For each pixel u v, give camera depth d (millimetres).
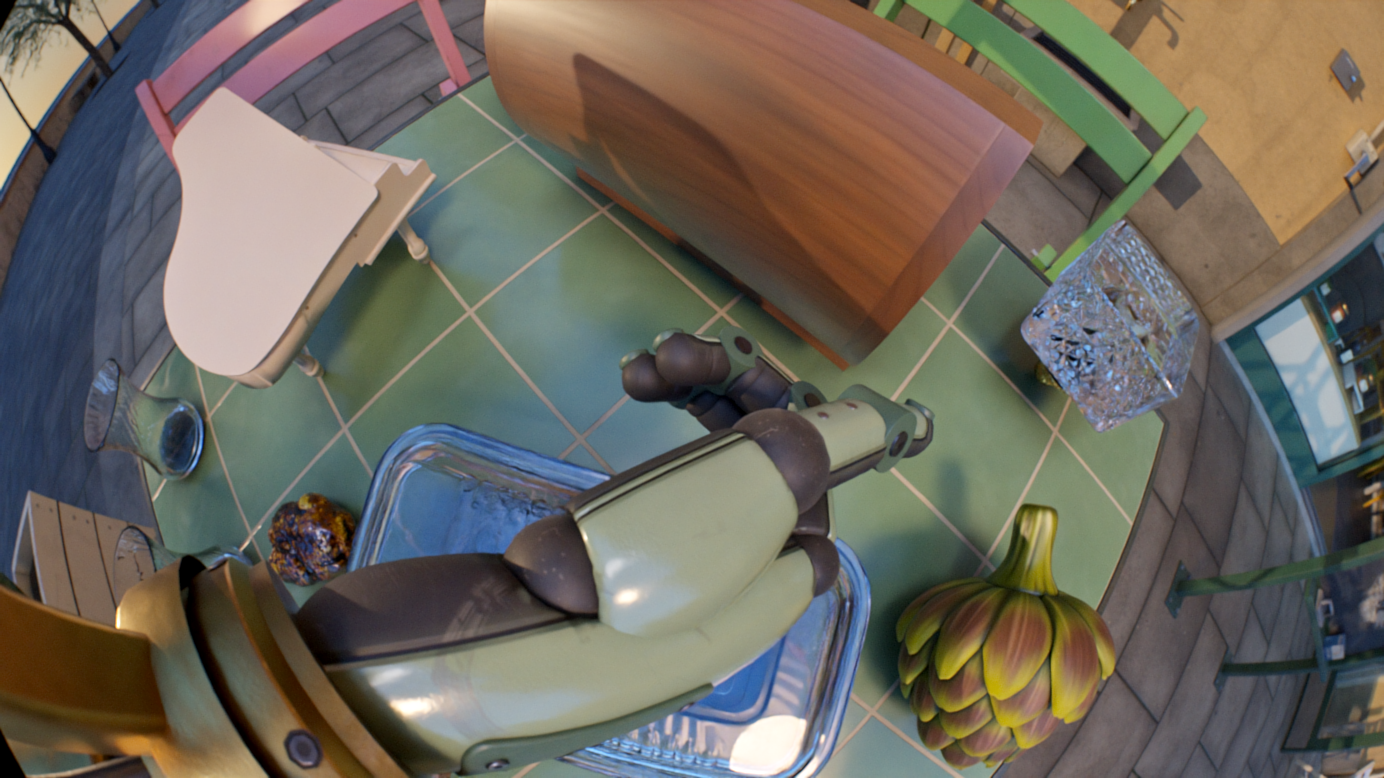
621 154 162
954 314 266
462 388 227
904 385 246
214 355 126
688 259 263
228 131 125
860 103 102
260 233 139
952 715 130
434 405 223
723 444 71
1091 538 221
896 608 205
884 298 130
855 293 137
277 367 153
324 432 211
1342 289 824
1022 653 118
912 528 219
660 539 58
